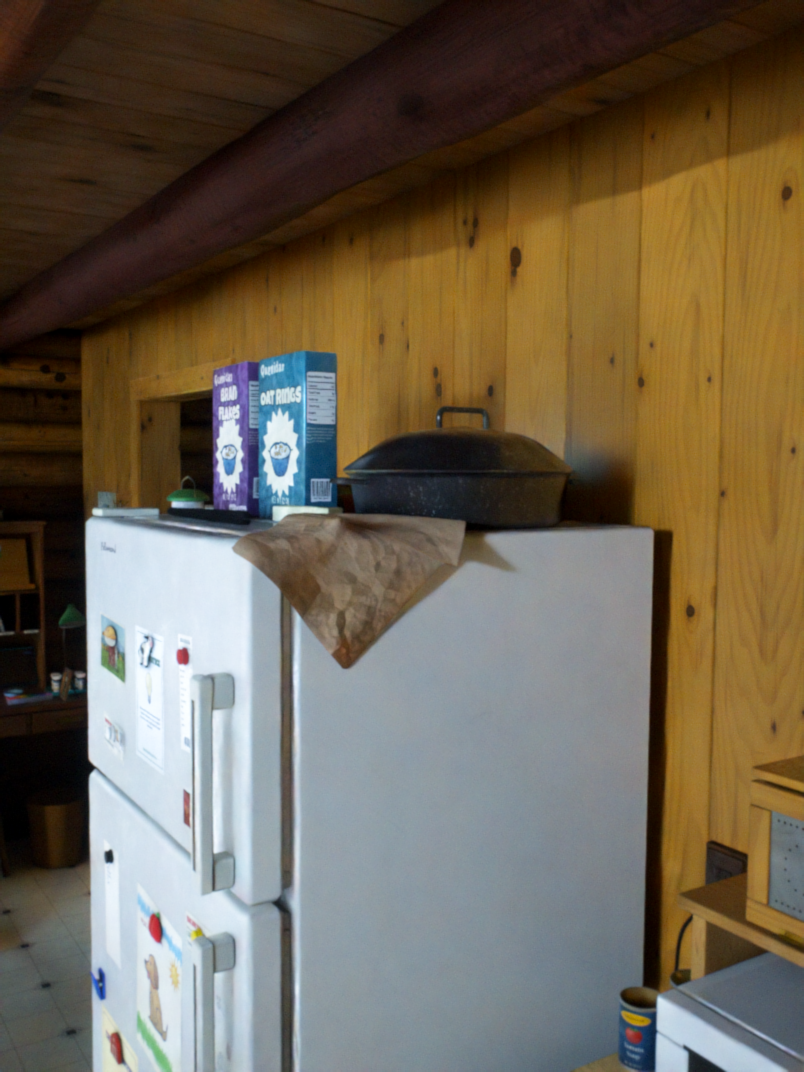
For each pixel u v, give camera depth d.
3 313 3.818
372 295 2.501
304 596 1.304
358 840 1.388
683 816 1.693
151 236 2.345
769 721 1.540
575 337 1.882
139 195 2.405
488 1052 1.535
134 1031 1.736
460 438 1.531
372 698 1.385
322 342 2.732
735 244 1.567
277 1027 1.339
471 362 2.160
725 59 1.572
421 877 1.448
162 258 2.395
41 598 4.553
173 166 2.169
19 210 2.554
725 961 1.283
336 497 1.700
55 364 4.760
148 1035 1.669
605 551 1.598
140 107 1.815
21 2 1.066
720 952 1.276
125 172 2.216
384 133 1.532
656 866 1.748
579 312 1.870
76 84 1.708
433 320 2.278
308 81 1.687
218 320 3.350
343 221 2.614
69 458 4.823
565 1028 1.617
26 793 4.804
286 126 1.737
